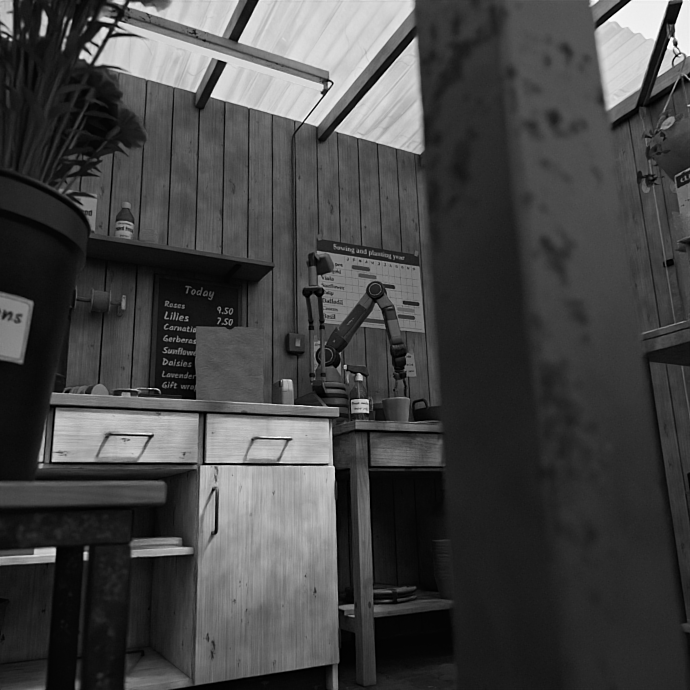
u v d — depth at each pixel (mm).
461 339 254
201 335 2462
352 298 3117
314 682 2056
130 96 2809
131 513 530
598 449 222
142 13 2371
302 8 2544
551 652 200
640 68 2959
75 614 769
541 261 230
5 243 599
